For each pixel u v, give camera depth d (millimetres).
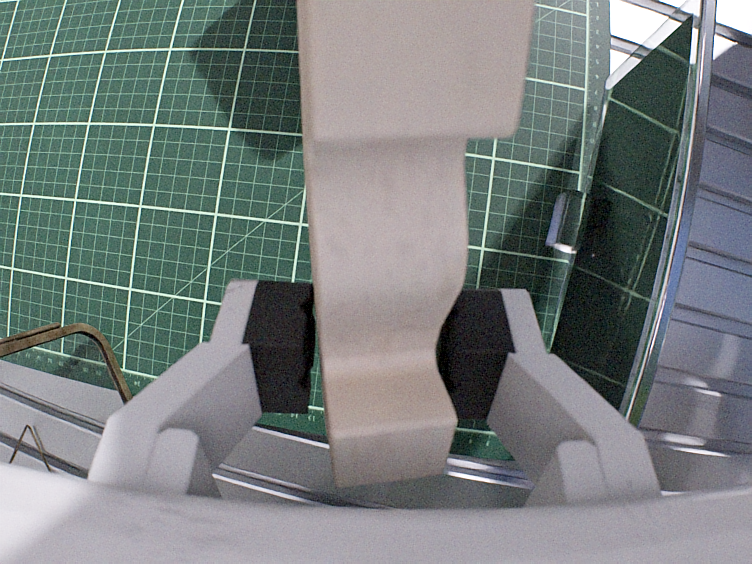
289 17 293
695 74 151
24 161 311
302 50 52
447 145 59
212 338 81
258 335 82
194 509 51
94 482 53
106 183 306
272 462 304
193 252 302
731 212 277
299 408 91
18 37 310
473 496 295
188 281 303
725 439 281
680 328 282
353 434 73
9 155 312
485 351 81
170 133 301
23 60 310
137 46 302
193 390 72
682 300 281
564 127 282
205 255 301
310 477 302
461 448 292
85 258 308
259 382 87
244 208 299
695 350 281
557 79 282
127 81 303
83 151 307
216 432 80
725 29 275
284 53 294
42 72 309
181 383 73
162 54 300
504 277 288
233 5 296
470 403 89
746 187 275
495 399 87
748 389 290
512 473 305
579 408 71
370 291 65
